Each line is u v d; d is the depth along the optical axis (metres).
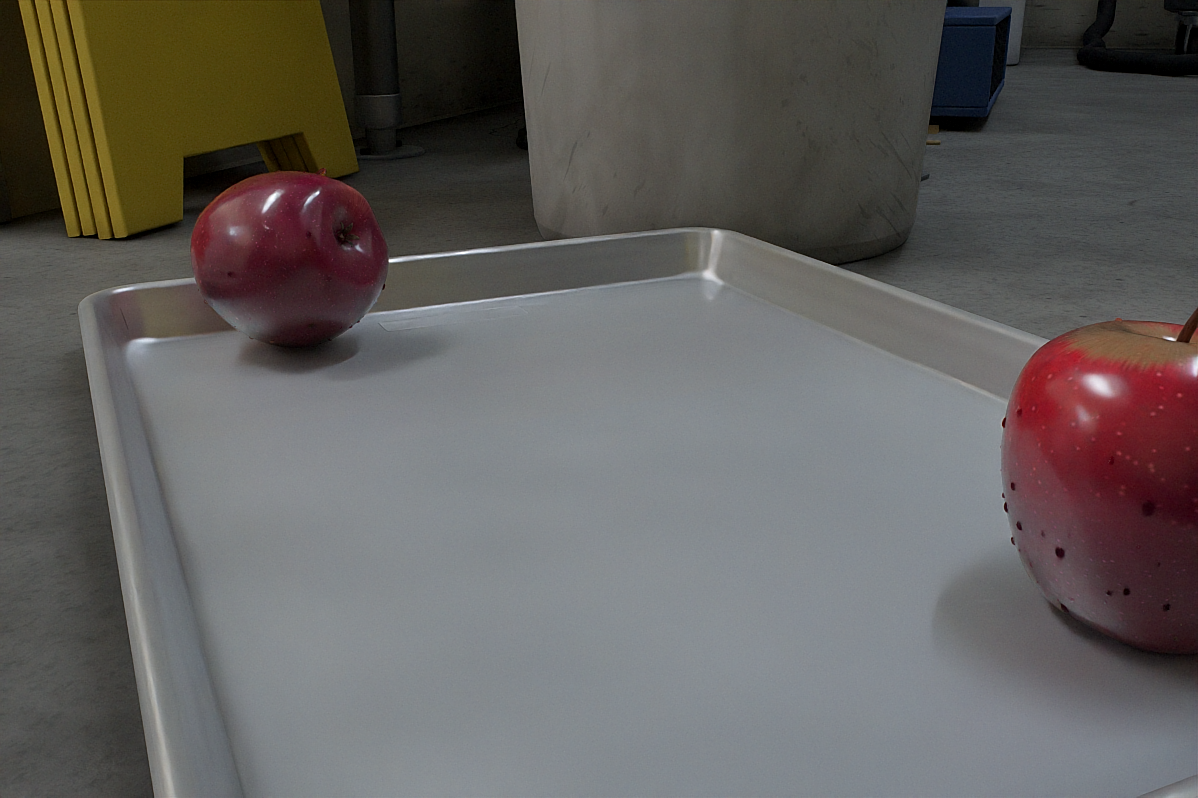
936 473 0.381
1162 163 1.008
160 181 0.772
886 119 0.644
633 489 0.371
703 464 0.390
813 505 0.359
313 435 0.419
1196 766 0.239
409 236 0.752
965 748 0.245
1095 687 0.266
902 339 0.497
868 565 0.322
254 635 0.291
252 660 0.280
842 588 0.310
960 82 1.213
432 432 0.420
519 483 0.377
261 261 0.474
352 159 0.979
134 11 0.754
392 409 0.443
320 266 0.476
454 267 0.587
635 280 0.625
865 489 0.370
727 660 0.278
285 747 0.248
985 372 0.454
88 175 0.743
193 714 0.232
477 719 0.257
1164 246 0.701
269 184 0.486
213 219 0.488
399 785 0.236
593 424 0.426
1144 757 0.242
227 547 0.336
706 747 0.246
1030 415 0.278
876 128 0.641
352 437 0.417
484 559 0.328
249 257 0.475
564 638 0.288
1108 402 0.262
